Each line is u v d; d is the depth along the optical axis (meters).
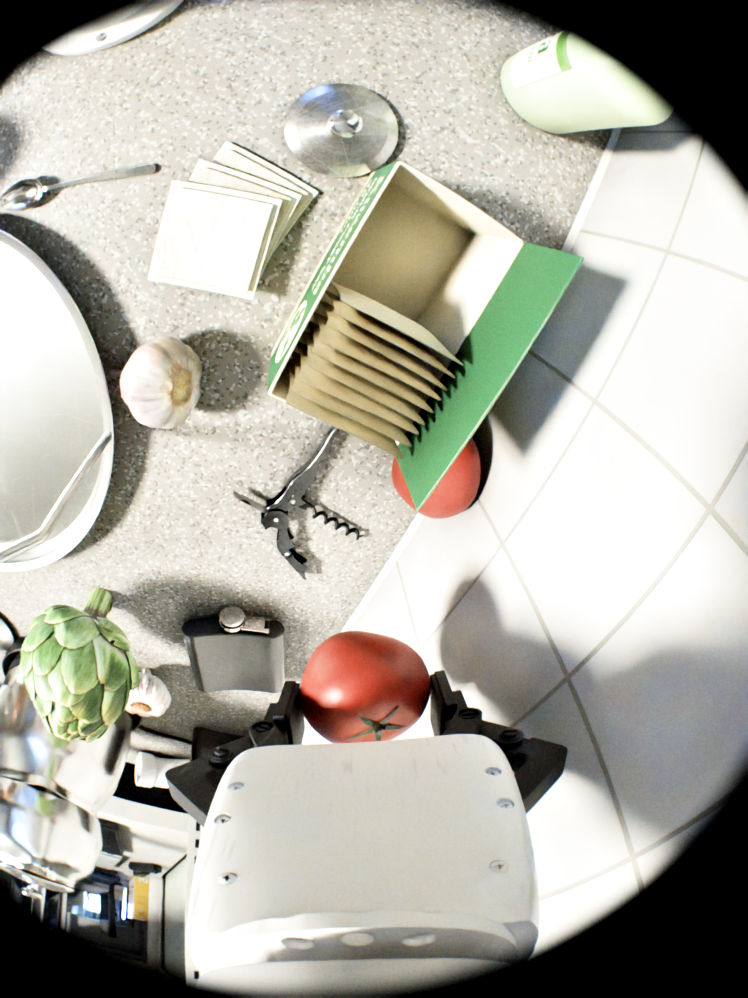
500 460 0.294
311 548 0.388
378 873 0.082
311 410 0.218
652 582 0.155
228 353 0.298
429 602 0.324
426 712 0.278
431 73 0.197
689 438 0.152
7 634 0.426
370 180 0.226
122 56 0.173
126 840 0.751
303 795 0.120
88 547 0.376
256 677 0.445
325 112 0.209
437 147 0.228
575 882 0.114
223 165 0.226
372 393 0.217
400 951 0.055
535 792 0.125
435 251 0.266
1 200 0.211
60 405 0.301
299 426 0.329
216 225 0.236
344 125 0.200
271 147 0.226
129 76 0.184
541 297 0.172
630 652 0.154
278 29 0.176
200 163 0.221
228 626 0.401
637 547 0.169
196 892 0.079
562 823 0.142
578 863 0.120
